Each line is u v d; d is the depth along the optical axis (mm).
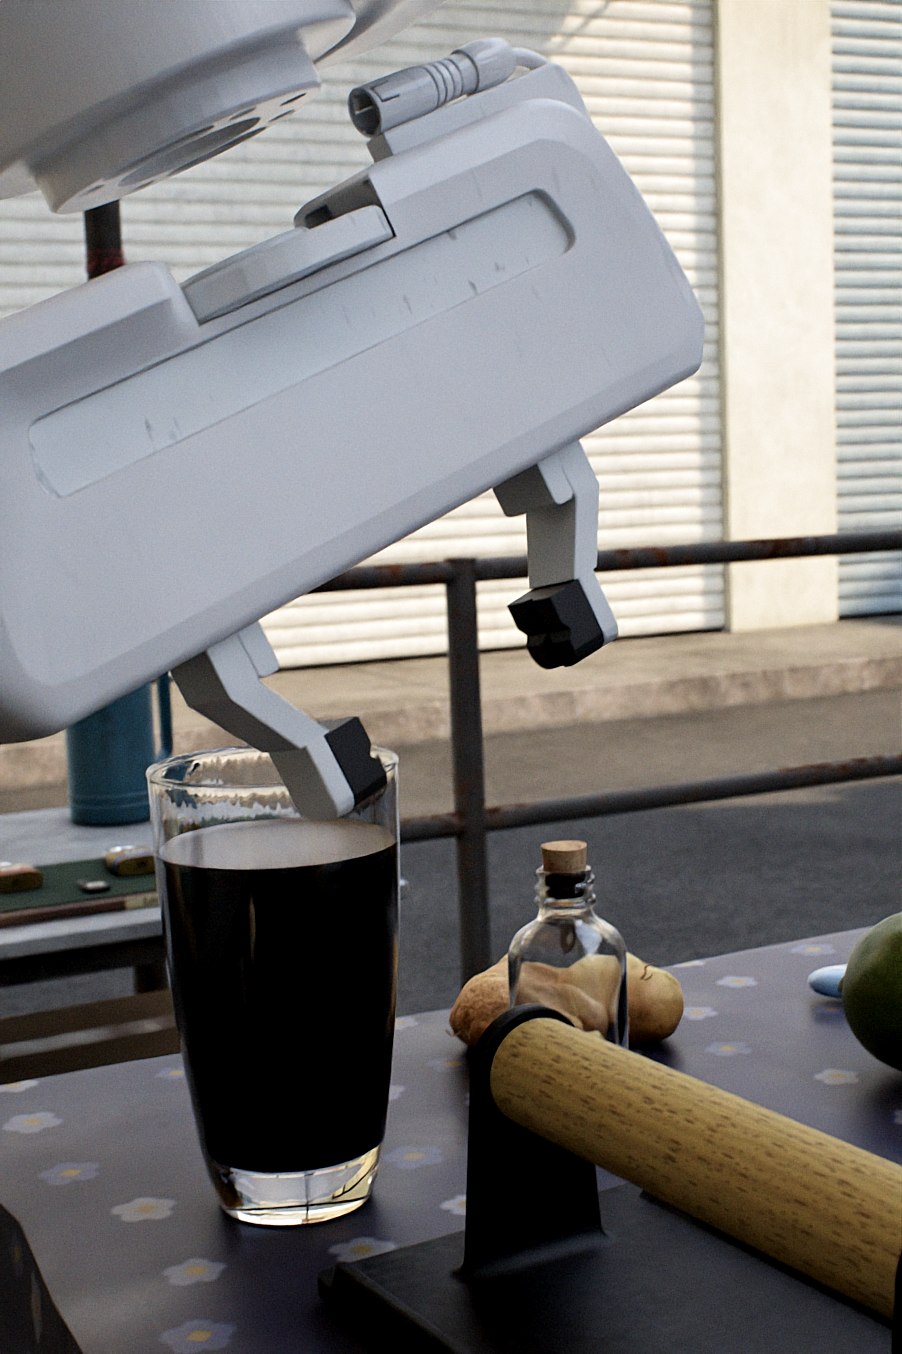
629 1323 497
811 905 4036
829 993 792
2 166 378
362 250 409
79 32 360
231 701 394
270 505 392
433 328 418
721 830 4817
